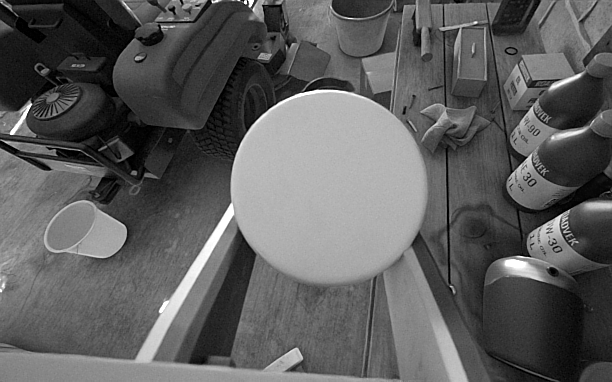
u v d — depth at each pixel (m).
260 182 0.080
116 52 1.268
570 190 0.452
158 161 1.390
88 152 1.043
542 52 0.754
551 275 0.382
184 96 1.012
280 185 0.080
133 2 1.441
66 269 1.564
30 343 1.383
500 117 0.667
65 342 1.360
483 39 0.737
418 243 0.080
